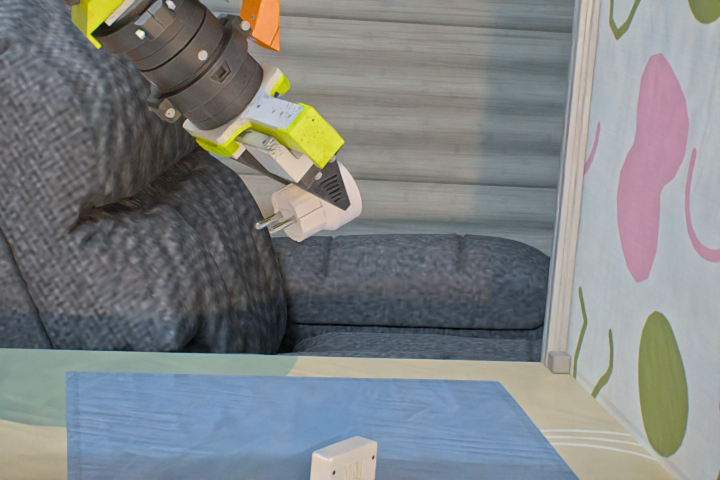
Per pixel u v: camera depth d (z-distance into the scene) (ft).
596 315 5.091
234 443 4.420
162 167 7.402
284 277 8.763
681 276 4.417
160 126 7.221
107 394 4.760
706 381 4.219
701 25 4.353
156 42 3.219
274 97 3.362
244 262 7.782
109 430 4.452
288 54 10.728
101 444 4.337
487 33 10.912
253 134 3.313
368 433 4.582
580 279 5.260
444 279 8.658
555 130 11.086
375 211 10.962
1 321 6.658
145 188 7.415
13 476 4.070
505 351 8.193
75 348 6.673
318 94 10.798
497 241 8.918
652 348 4.607
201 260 7.092
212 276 7.132
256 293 7.829
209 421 4.586
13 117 6.529
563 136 5.287
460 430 4.666
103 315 6.626
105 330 6.636
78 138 6.578
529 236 11.175
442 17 10.860
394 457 4.401
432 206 11.013
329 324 8.771
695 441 4.274
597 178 5.137
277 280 8.409
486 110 11.007
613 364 4.919
